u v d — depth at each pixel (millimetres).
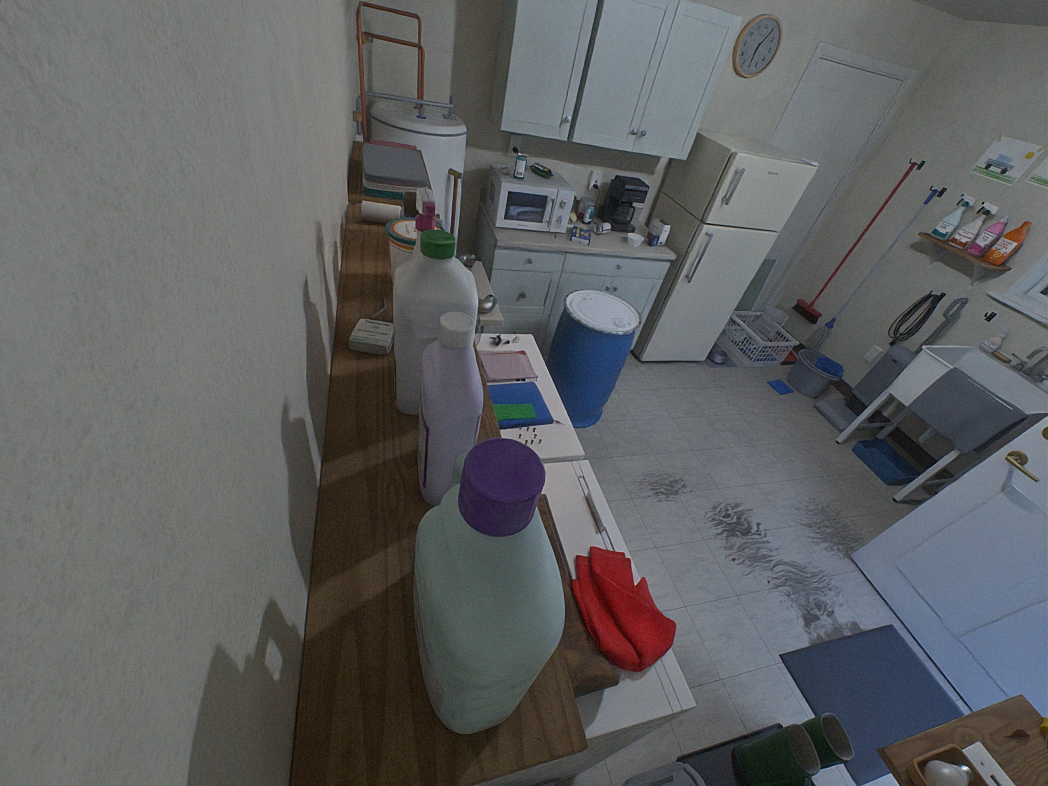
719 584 2171
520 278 2751
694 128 2651
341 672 434
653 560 2200
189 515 204
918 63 3028
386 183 1334
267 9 394
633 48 2296
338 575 502
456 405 468
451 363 467
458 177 2250
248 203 313
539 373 1628
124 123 163
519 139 2694
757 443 3044
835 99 3066
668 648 963
